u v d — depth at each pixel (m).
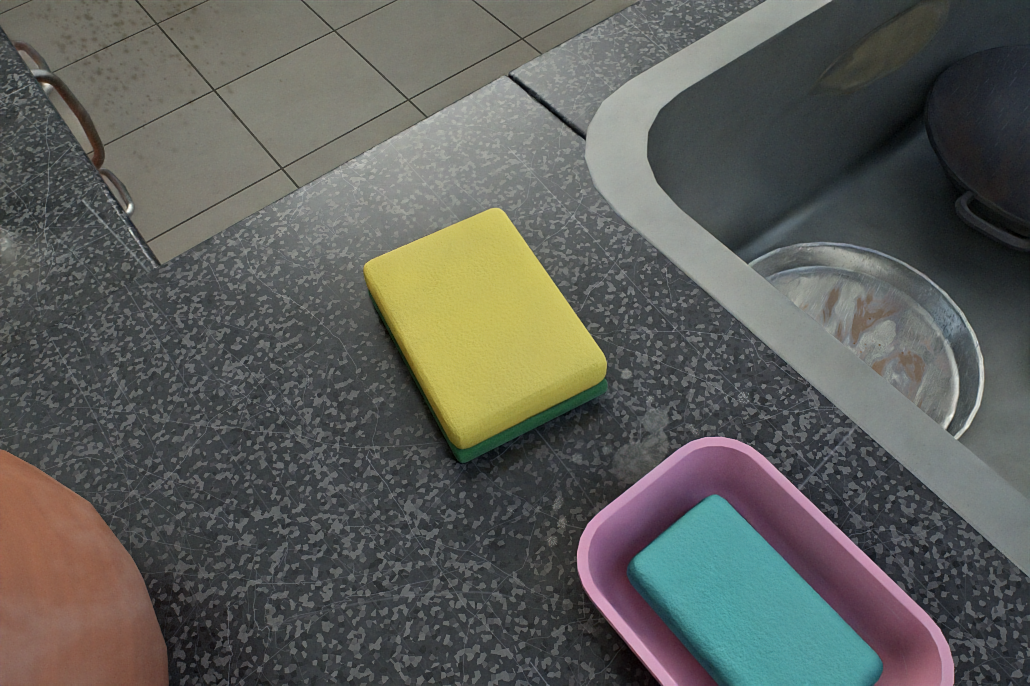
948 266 0.629
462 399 0.324
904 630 0.279
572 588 0.310
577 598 0.308
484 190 0.421
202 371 0.368
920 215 0.657
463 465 0.339
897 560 0.311
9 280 0.426
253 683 0.296
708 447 0.310
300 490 0.336
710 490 0.323
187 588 0.315
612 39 0.481
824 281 0.624
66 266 0.430
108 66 1.790
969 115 0.673
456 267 0.359
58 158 0.474
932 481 0.326
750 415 0.346
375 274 0.359
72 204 0.454
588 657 0.296
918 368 0.581
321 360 0.369
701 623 0.281
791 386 0.353
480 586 0.312
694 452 0.309
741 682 0.271
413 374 0.354
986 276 0.623
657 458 0.337
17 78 0.515
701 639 0.279
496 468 0.338
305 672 0.297
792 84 0.526
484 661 0.297
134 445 0.349
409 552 0.320
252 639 0.304
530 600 0.308
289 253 0.403
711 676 0.281
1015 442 0.549
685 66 0.464
